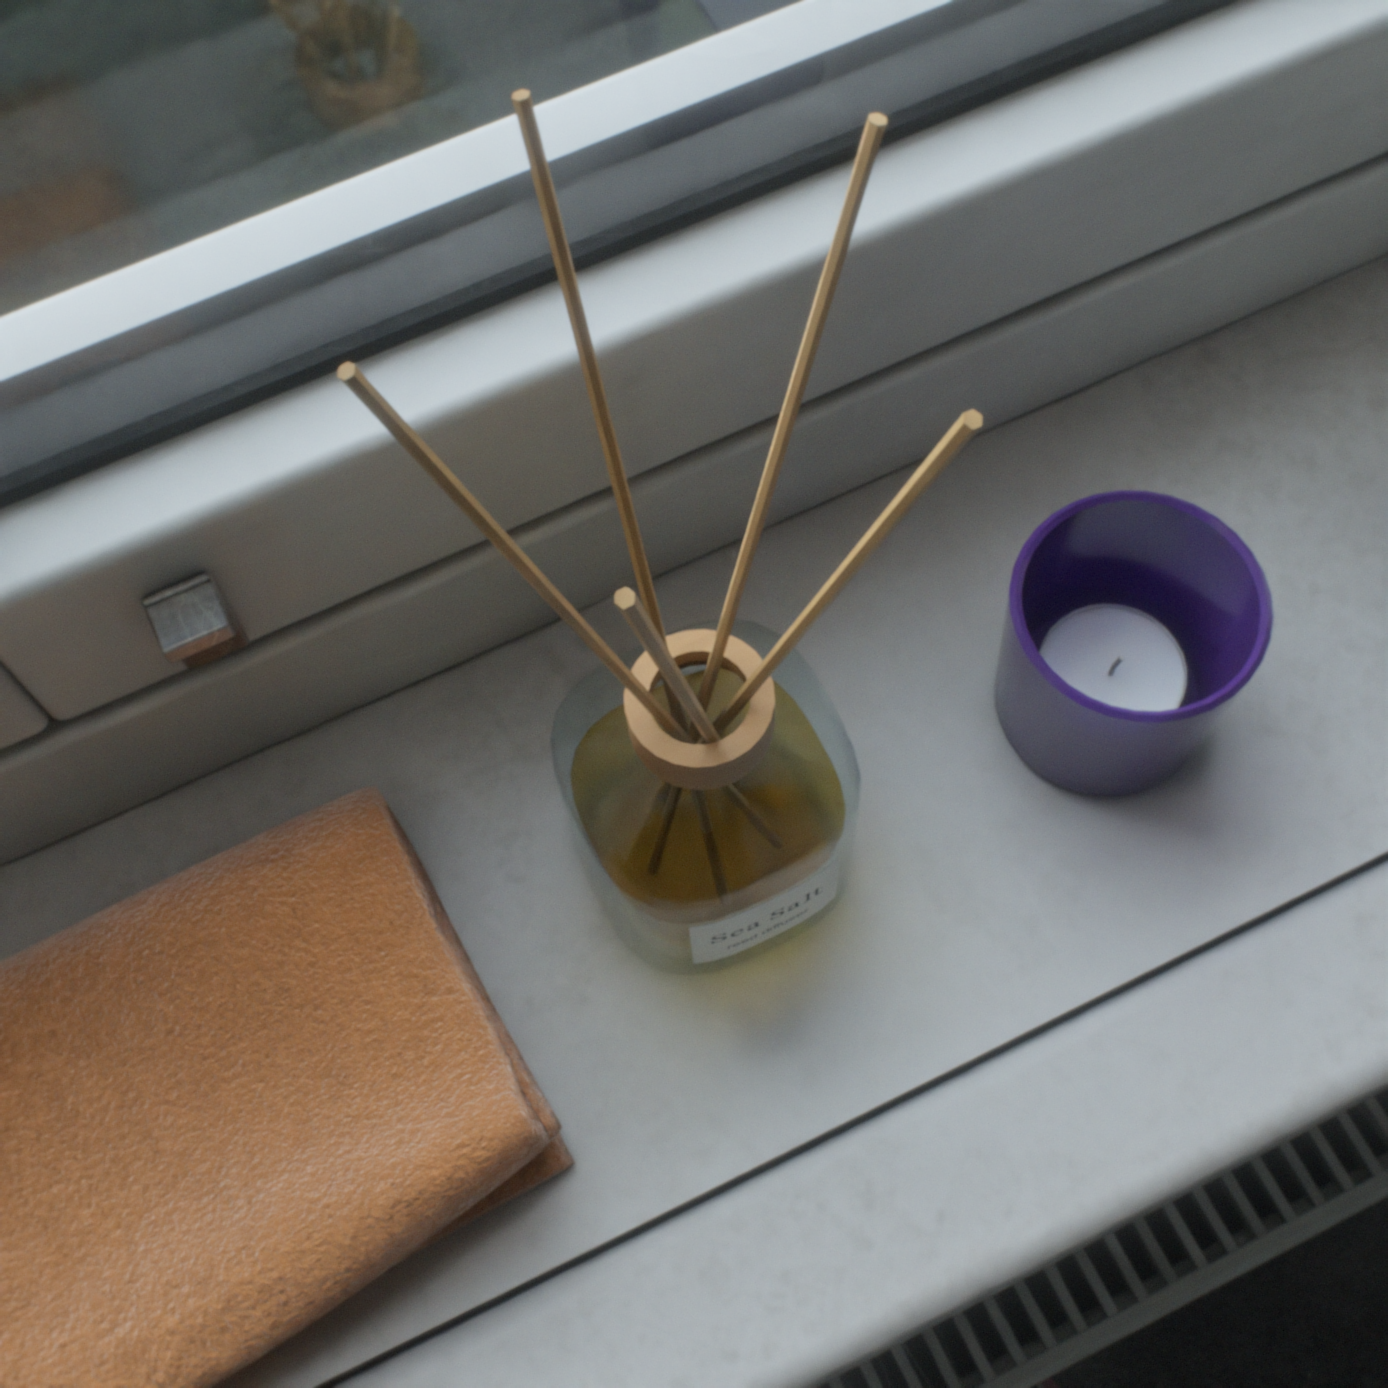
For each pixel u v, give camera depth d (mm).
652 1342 409
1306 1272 1284
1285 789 458
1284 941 441
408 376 387
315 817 440
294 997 418
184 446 382
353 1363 409
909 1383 622
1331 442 499
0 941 455
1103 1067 430
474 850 460
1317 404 505
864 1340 408
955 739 467
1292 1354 1262
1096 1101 427
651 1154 426
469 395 385
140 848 463
